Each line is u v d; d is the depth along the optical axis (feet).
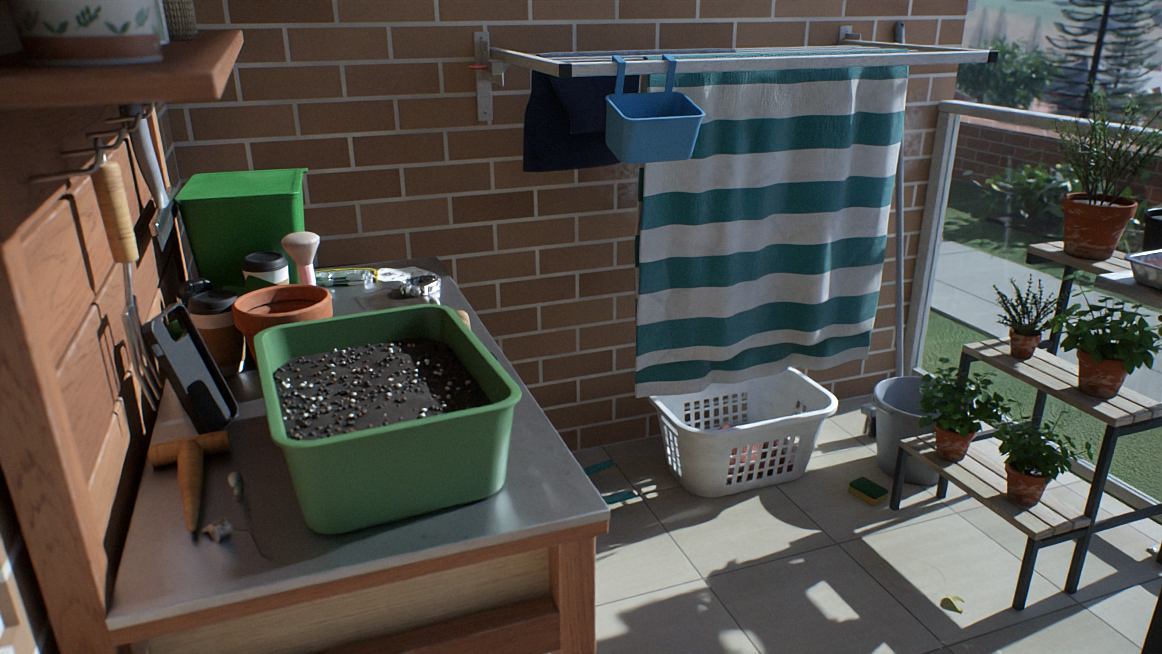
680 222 6.422
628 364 8.501
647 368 6.947
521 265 7.698
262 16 6.243
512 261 7.652
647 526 7.423
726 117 6.220
